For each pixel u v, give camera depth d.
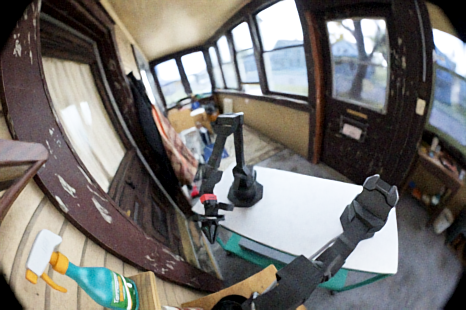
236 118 0.540
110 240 0.252
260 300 0.140
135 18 0.957
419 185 0.802
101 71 0.685
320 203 0.622
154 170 1.284
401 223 0.796
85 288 0.080
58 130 0.177
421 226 0.577
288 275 0.165
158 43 2.283
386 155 0.886
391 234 0.335
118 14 0.693
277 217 0.634
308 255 0.447
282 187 0.774
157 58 3.414
